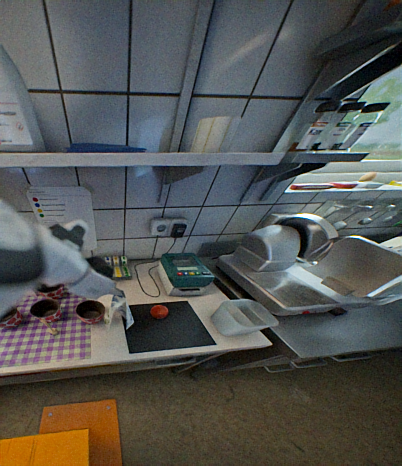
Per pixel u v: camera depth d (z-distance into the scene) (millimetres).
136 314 543
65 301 594
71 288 236
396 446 862
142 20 298
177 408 992
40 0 274
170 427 924
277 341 486
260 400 1024
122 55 327
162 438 888
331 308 499
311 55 351
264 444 869
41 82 344
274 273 611
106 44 315
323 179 752
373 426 925
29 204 548
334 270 492
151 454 841
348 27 322
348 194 641
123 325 512
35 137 328
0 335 483
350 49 317
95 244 717
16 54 314
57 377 951
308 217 481
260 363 652
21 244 97
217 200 605
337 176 747
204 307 571
